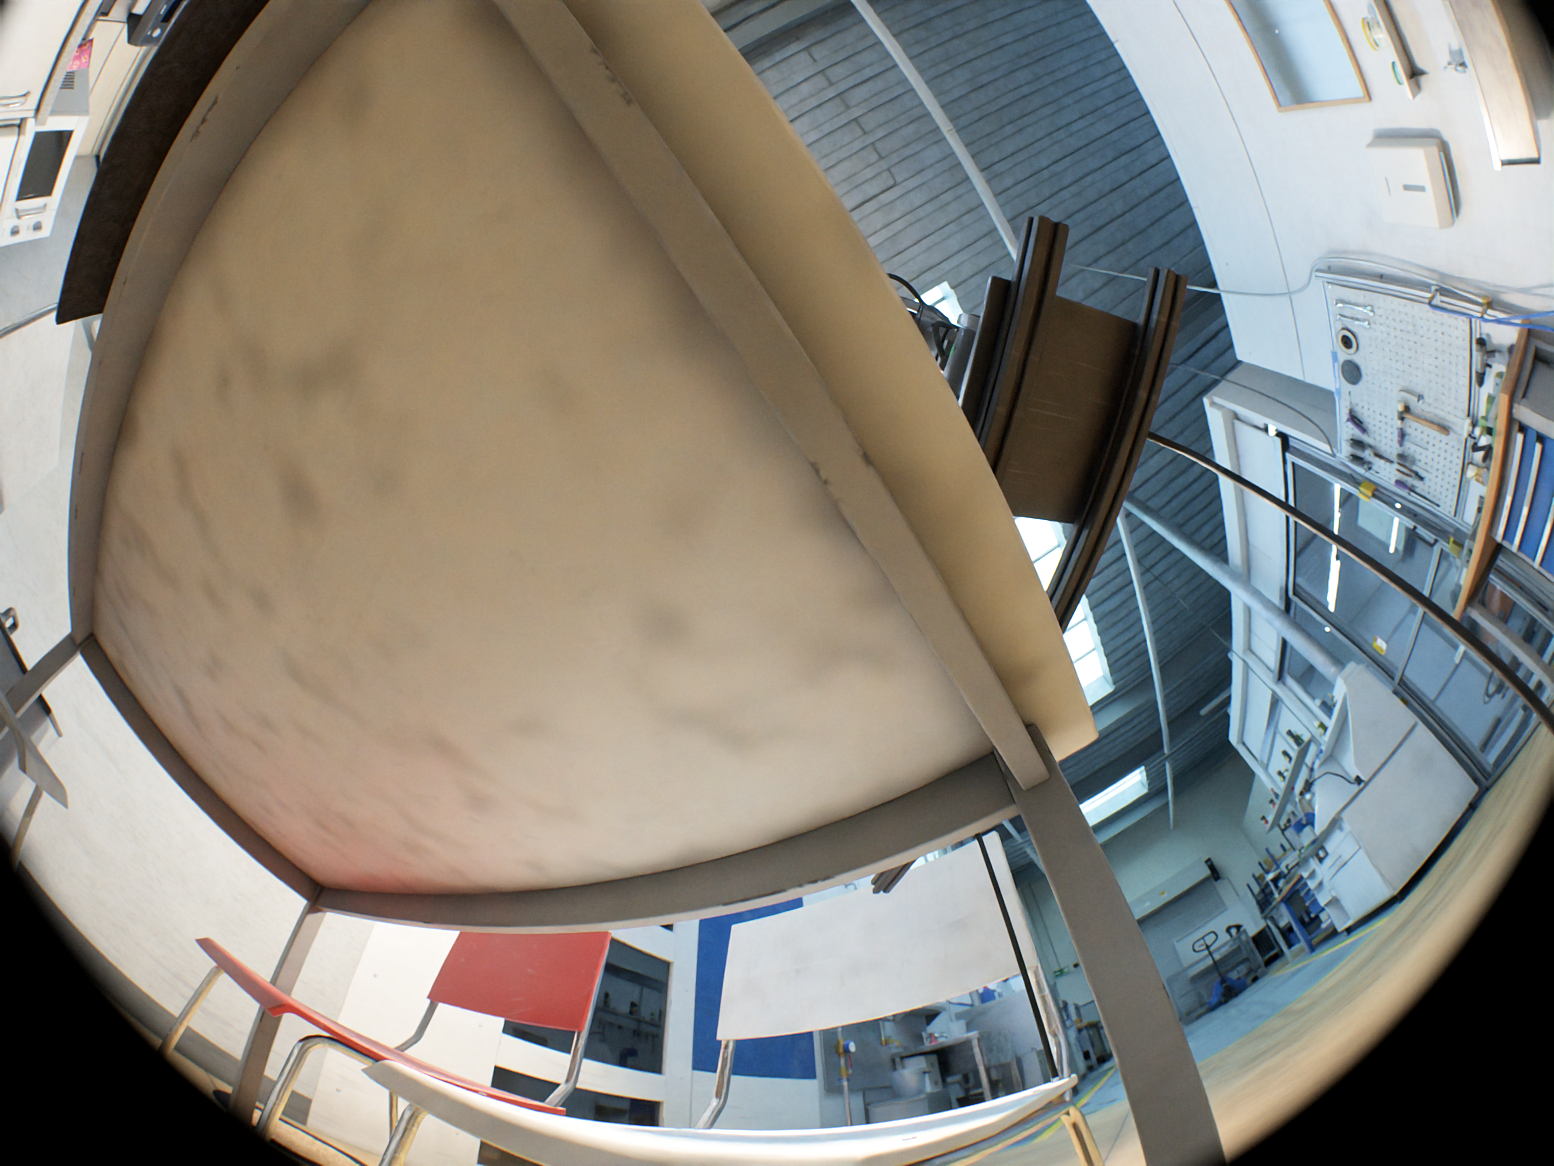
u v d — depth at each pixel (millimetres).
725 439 249
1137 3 1535
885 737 312
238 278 213
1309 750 2432
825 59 3775
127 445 240
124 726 440
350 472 250
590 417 244
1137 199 4139
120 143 122
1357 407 1419
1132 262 4325
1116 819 7207
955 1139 68
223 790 408
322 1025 134
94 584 294
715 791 326
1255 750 3547
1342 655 3475
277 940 444
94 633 328
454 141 203
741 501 258
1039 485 310
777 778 322
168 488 252
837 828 334
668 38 195
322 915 433
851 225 222
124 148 128
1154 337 263
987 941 354
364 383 236
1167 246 4226
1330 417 1856
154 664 324
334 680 301
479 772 325
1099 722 5859
